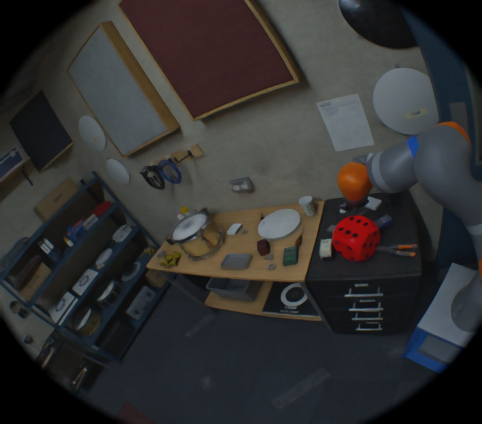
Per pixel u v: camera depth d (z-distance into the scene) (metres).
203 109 1.168
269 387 1.265
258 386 1.303
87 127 1.702
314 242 1.152
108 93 1.277
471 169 0.722
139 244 2.940
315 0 0.639
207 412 1.188
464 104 0.564
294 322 1.698
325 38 0.772
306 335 1.547
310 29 0.763
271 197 1.570
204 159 1.542
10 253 1.303
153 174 1.845
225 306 1.908
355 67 0.821
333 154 1.188
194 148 1.481
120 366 1.852
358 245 0.843
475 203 0.323
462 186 0.322
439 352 0.740
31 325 1.481
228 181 1.607
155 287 2.701
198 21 0.801
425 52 0.515
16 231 1.629
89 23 0.953
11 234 1.571
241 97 1.053
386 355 1.093
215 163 1.534
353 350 1.259
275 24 0.795
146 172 1.683
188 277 2.447
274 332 1.693
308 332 1.563
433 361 0.767
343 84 0.905
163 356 1.848
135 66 1.126
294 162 1.318
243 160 1.438
